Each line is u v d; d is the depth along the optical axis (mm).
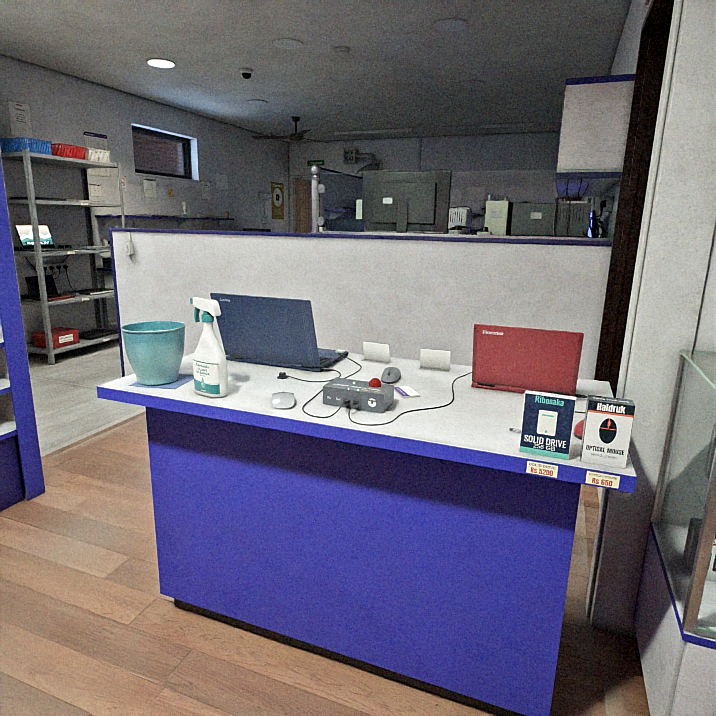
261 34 3851
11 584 1875
